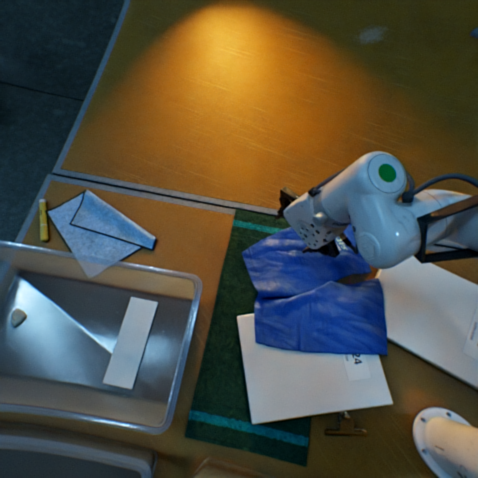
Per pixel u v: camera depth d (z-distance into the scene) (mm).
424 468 704
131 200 918
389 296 803
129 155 970
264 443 709
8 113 2148
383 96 1049
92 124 1008
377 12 1172
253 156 971
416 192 413
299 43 1129
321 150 979
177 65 1093
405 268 828
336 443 714
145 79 1072
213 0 1197
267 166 959
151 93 1052
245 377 736
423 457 701
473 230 418
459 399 747
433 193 441
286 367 736
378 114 1025
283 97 1049
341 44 1126
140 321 794
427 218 403
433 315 788
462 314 789
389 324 780
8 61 2288
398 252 406
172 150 977
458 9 1158
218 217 901
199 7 1185
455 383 758
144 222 895
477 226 411
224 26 1155
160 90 1056
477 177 945
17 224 1881
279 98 1047
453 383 758
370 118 1020
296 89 1060
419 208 423
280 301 780
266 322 769
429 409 729
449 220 428
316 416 731
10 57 2300
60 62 2302
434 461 699
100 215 894
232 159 967
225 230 887
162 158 967
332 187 482
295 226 630
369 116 1022
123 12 1172
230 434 715
